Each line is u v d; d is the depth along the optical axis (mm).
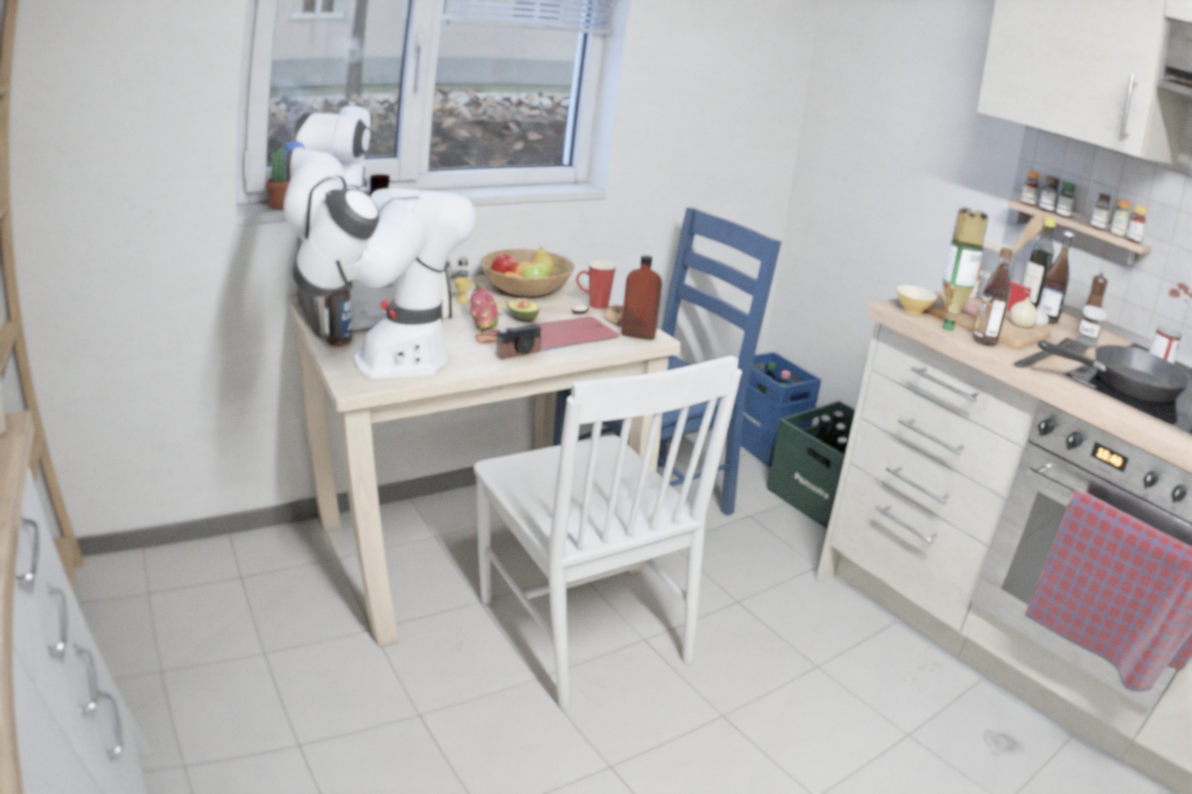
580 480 1874
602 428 2848
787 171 3021
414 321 1611
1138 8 1628
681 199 2734
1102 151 2082
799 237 3062
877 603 2253
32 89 1167
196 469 1828
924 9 2487
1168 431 1493
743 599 2220
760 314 2395
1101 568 1521
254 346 1878
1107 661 1583
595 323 2059
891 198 2706
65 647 763
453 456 2456
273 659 1552
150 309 1617
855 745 1704
